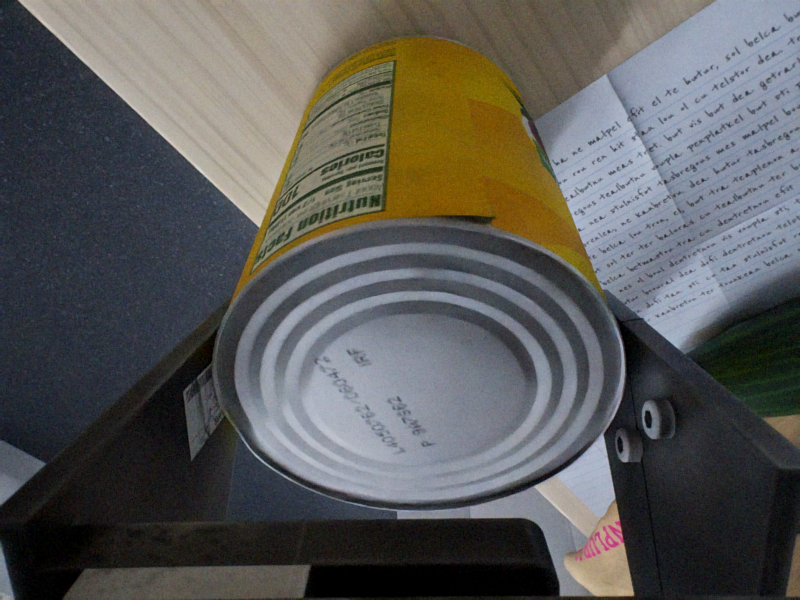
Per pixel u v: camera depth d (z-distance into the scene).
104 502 0.072
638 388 0.103
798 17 0.163
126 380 1.330
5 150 0.985
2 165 1.002
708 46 0.168
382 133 0.115
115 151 0.984
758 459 0.067
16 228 1.080
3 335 1.247
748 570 0.070
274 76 0.174
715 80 0.174
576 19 0.164
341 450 0.122
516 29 0.165
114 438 0.075
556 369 0.107
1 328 1.234
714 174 0.192
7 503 0.061
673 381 0.089
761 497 0.067
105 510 0.072
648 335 0.104
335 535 0.063
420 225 0.087
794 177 0.193
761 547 0.067
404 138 0.112
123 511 0.077
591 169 0.192
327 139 0.124
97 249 1.108
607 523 0.294
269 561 0.060
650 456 0.098
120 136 0.967
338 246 0.091
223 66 0.172
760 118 0.181
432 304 0.098
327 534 0.063
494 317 0.100
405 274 0.094
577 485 0.302
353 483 0.130
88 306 1.195
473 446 0.120
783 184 0.194
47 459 1.516
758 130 0.183
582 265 0.099
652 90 0.175
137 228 1.078
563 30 0.166
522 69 0.172
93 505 0.070
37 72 0.905
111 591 0.056
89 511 0.069
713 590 0.078
